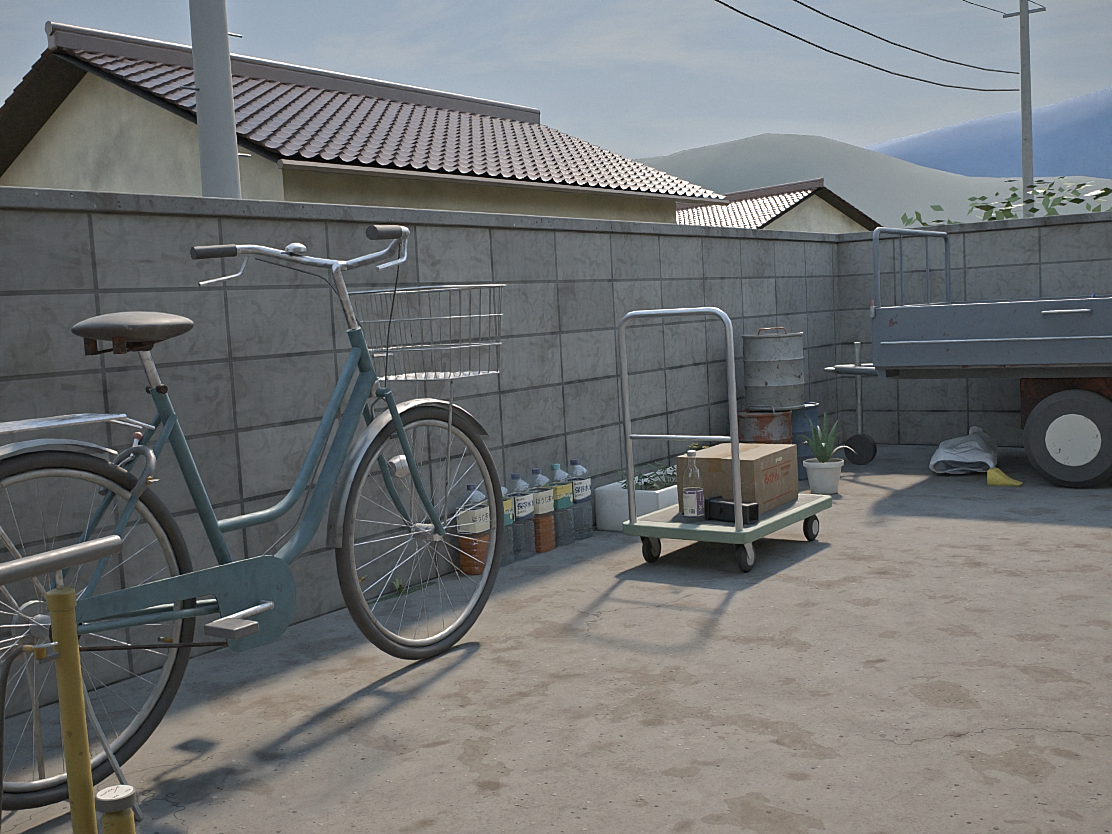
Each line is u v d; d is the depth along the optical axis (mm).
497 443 4201
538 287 4395
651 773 2191
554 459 4492
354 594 2758
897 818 1942
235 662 3068
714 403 5564
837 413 6828
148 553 3011
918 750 2227
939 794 2025
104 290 2898
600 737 2391
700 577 3740
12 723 2666
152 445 3018
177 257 3074
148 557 3011
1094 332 4745
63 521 2814
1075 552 3788
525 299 4329
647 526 3855
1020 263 6211
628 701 2601
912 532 4252
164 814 2119
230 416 3223
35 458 2065
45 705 2778
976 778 2082
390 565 3753
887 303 6663
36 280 2749
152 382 2288
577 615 3358
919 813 1956
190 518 3118
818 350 6587
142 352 2267
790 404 5448
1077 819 1897
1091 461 4886
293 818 2075
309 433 3463
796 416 5575
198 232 3128
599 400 4746
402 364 3789
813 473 5165
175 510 3078
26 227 2727
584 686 2721
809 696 2566
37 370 2754
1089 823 1880
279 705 2701
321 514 2660
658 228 5088
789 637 3023
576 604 3484
